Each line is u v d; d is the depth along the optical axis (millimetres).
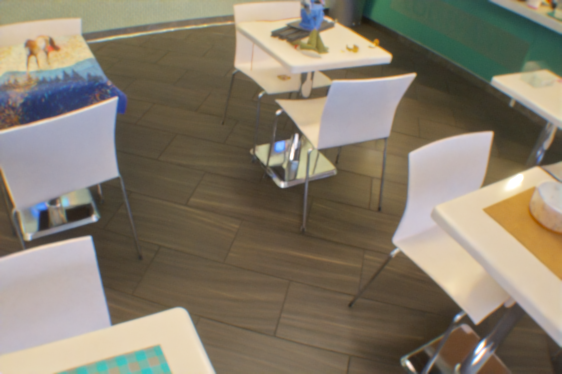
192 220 2191
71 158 1518
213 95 3225
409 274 2054
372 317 1841
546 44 3250
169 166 2511
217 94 3243
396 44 4590
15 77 1587
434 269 1465
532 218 1225
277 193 2424
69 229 2042
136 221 2141
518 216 1225
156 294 1819
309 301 1879
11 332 942
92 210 2123
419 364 1641
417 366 1633
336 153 2792
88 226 2074
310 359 1657
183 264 1965
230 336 1703
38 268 935
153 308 1762
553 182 1249
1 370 709
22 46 1829
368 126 2047
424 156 1444
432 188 1534
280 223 2242
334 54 2040
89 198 2188
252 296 1870
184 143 2705
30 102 1505
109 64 3500
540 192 1263
